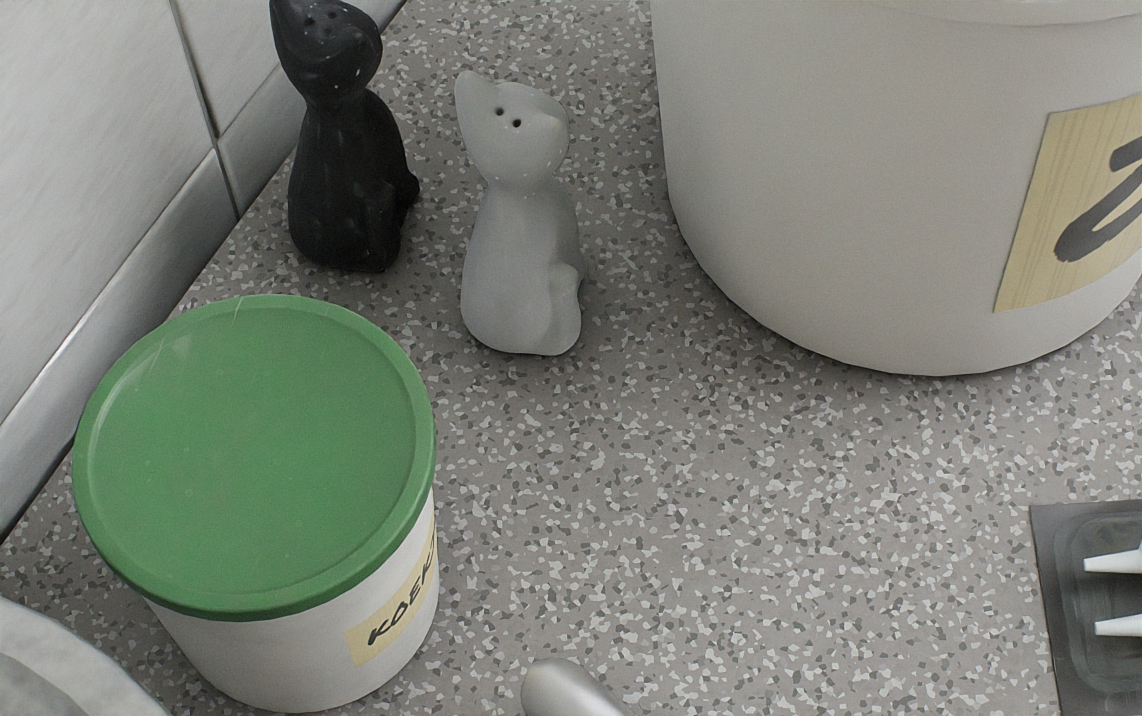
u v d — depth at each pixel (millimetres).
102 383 529
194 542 501
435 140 693
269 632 508
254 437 518
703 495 605
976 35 469
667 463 612
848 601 581
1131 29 471
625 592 587
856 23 480
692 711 564
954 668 567
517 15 726
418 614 560
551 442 619
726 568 590
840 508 600
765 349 635
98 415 523
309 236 645
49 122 582
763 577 588
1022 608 577
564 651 577
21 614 364
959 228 545
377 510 504
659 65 599
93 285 643
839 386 625
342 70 581
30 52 559
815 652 572
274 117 718
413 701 570
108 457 517
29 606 594
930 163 519
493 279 610
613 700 532
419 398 521
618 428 620
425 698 570
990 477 603
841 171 536
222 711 571
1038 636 571
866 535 594
